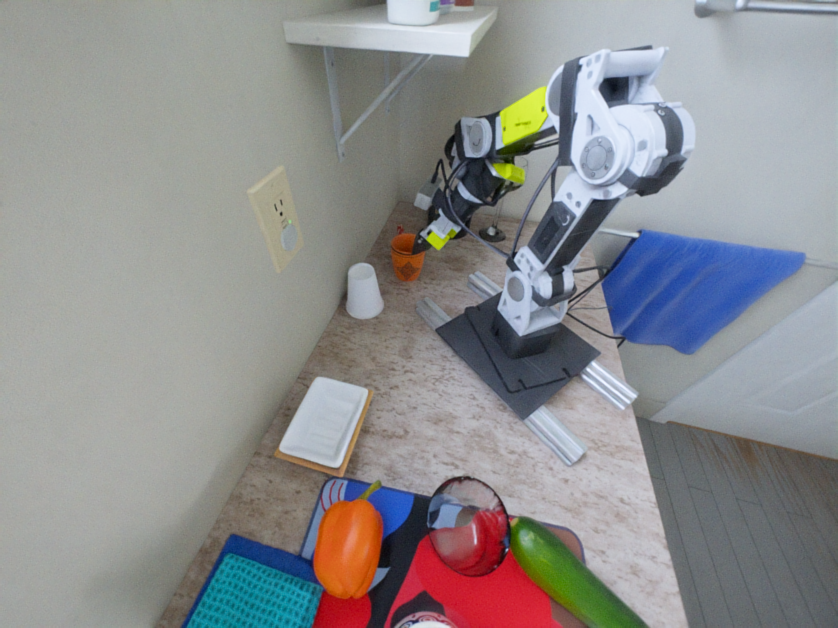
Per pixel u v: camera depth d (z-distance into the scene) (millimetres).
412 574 354
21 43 155
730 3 473
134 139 213
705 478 1252
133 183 218
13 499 189
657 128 252
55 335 192
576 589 310
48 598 219
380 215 804
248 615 318
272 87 332
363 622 327
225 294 326
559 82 297
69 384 205
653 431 1379
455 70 700
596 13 585
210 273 301
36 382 188
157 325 258
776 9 459
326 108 445
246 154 315
